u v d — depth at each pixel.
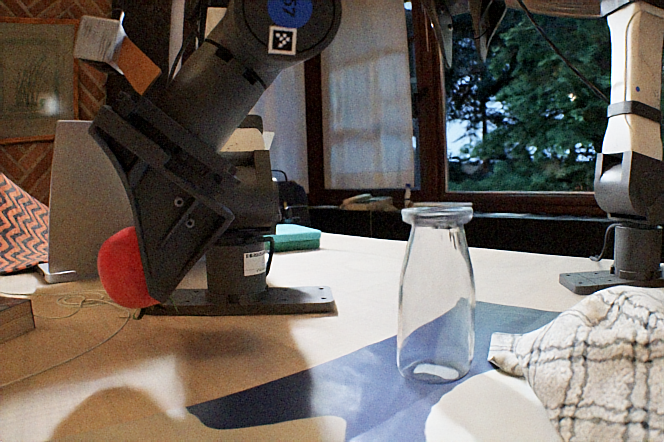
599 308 0.216
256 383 0.257
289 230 0.850
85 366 0.261
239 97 0.265
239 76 0.259
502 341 0.294
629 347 0.162
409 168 2.011
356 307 0.427
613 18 0.417
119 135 0.212
